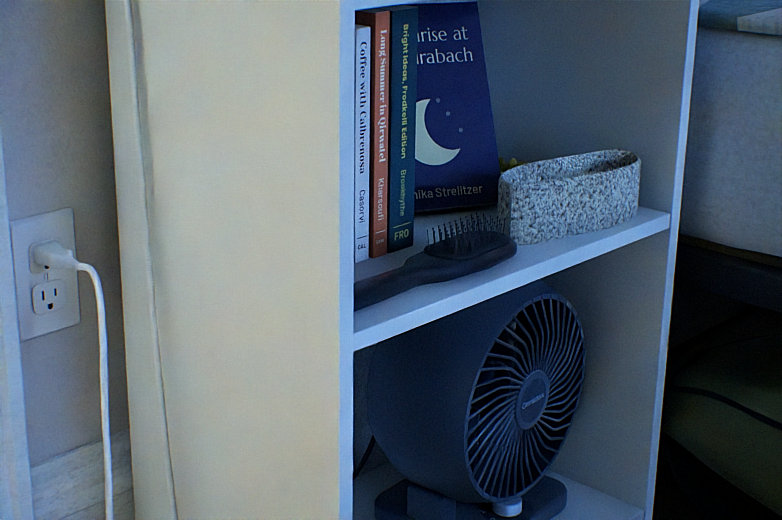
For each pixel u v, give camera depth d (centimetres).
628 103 135.1
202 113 106.3
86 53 115.0
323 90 95.8
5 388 115.0
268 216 103.5
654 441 143.5
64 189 116.7
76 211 118.2
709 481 162.8
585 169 133.8
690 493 148.4
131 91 110.3
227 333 111.0
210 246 109.8
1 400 115.4
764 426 137.7
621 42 133.9
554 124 142.3
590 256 125.2
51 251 114.3
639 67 133.1
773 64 129.7
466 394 125.9
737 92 132.9
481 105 134.6
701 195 138.6
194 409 117.1
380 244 119.8
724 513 148.4
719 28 134.5
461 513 139.7
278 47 98.1
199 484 119.4
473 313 128.5
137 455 125.8
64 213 116.7
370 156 116.7
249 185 104.3
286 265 103.4
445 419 126.8
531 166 129.6
